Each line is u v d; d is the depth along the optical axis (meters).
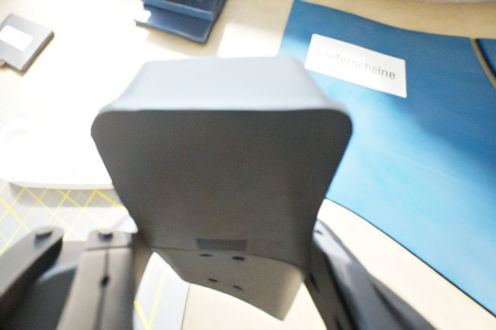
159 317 0.193
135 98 0.054
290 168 0.055
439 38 0.283
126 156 0.060
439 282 0.195
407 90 0.254
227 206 0.066
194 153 0.056
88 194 0.253
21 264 0.062
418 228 0.202
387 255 0.197
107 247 0.065
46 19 0.418
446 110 0.241
